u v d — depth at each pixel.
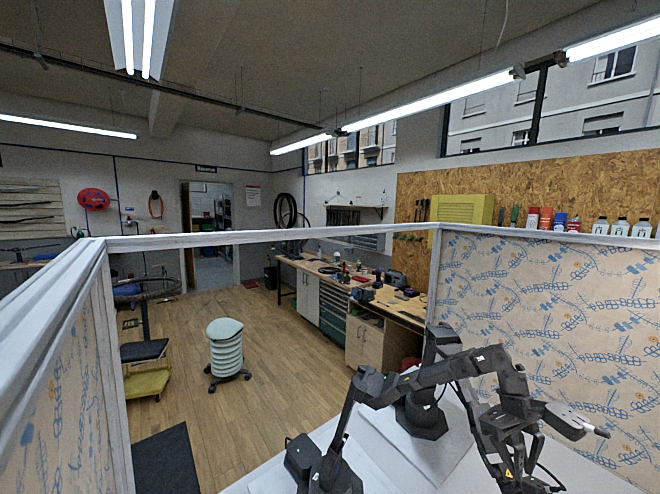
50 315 0.169
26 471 0.190
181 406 2.139
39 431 0.217
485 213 1.986
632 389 0.817
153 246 0.531
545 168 1.792
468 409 0.753
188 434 1.888
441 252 1.285
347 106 3.266
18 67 2.552
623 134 1.503
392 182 2.865
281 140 4.909
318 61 2.251
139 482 1.563
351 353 2.585
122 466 0.561
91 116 3.603
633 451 0.828
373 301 2.365
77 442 0.318
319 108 3.363
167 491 1.518
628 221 1.512
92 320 0.478
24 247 3.400
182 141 4.301
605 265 0.840
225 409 2.119
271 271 4.878
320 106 3.293
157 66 1.456
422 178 2.560
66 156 3.511
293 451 0.836
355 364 2.548
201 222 7.699
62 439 0.268
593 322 0.873
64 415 0.280
